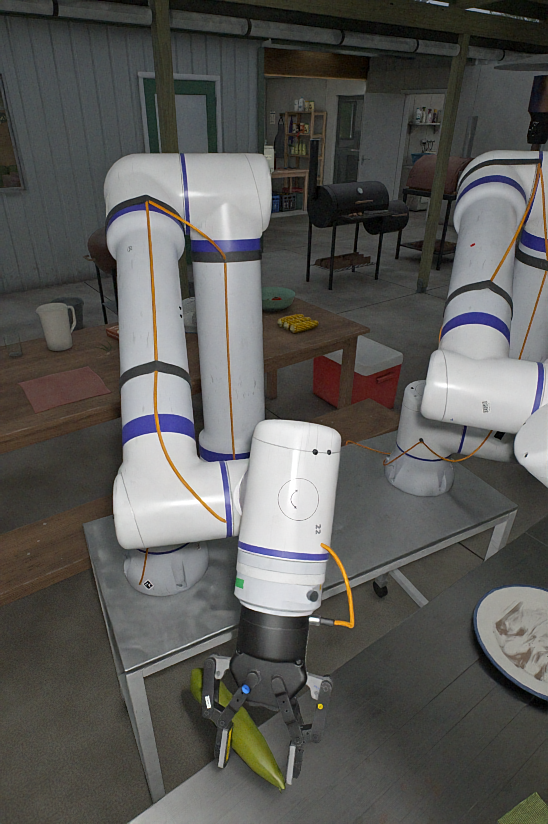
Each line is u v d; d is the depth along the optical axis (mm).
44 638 1976
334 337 2650
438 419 716
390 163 9681
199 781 757
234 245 912
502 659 914
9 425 1884
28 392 2101
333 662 1902
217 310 952
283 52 8583
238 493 633
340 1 3800
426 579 2244
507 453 1325
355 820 716
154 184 846
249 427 1044
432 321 5024
